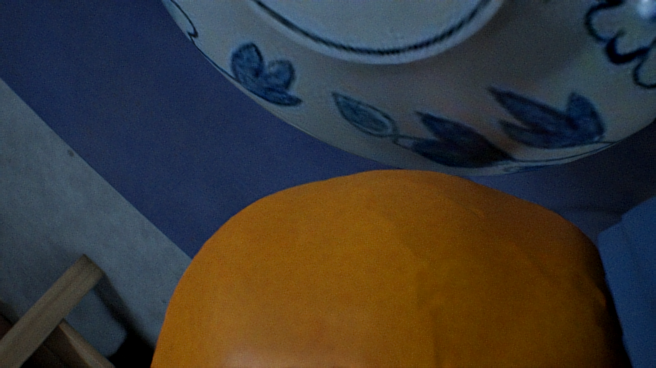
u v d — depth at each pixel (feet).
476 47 0.401
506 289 0.236
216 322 0.244
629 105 0.425
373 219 0.253
